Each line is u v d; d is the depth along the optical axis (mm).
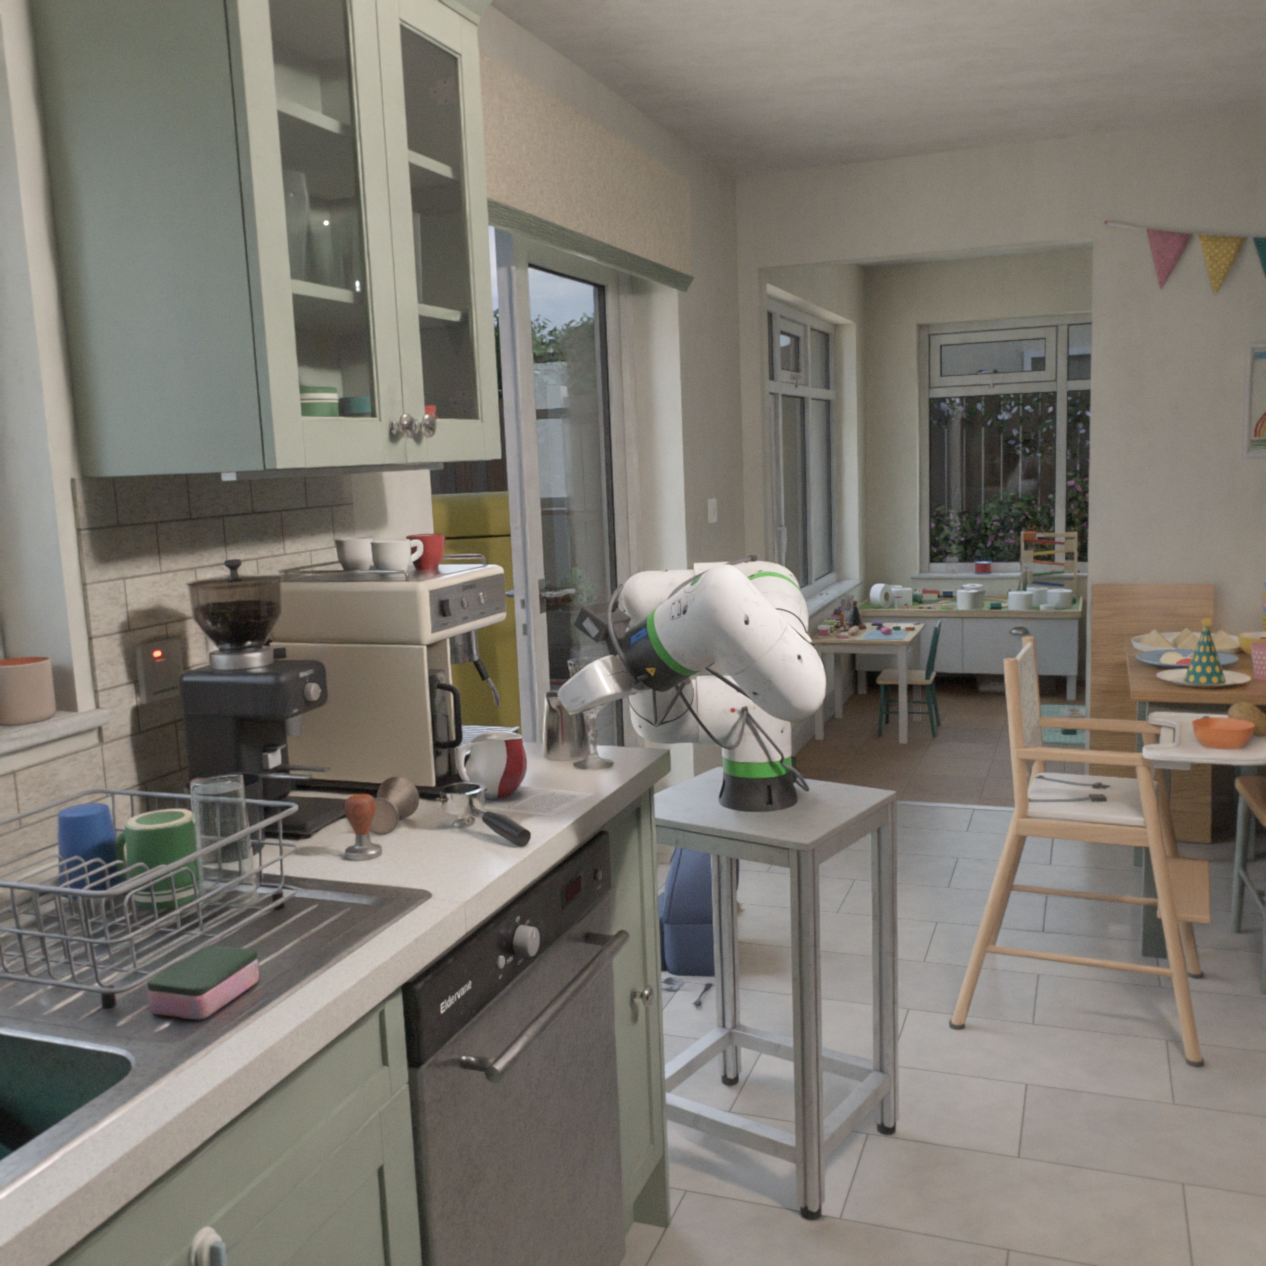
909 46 3203
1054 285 6902
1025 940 3505
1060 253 6865
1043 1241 2194
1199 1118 2564
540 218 2954
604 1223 1943
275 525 2071
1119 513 4378
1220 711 3209
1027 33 3138
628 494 4165
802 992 2220
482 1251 1550
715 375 4470
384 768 1895
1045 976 3267
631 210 3540
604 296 3994
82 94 1585
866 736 6014
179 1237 1059
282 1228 1182
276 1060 1112
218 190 1536
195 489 1886
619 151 3445
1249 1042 2872
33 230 1603
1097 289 4290
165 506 1826
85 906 1170
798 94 3600
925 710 6538
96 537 1701
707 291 4362
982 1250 2176
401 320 1846
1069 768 5288
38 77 1606
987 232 4386
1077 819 2882
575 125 3154
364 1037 1325
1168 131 4137
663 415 4134
